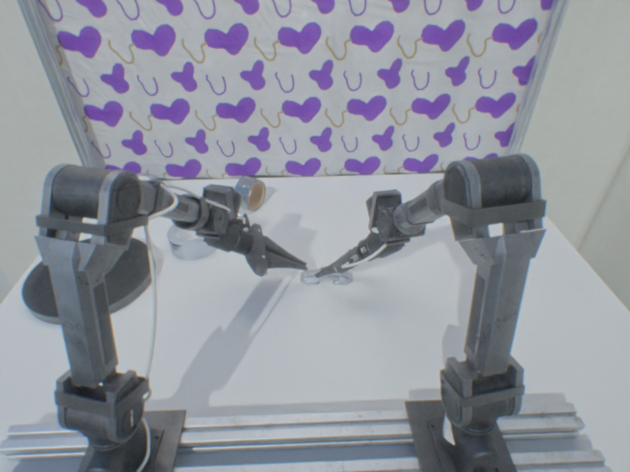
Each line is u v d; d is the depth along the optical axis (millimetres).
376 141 1294
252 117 1246
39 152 1382
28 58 1199
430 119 1257
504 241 419
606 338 822
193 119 1242
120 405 491
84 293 440
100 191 430
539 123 1362
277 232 1115
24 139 1352
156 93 1183
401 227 672
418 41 1125
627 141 1410
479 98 1228
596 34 1196
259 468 593
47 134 1343
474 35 1125
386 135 1282
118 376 508
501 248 421
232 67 1148
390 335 833
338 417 653
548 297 913
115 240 444
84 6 1040
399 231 696
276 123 1259
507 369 513
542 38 1112
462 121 1279
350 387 740
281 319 869
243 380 754
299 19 1078
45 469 633
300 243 1076
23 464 639
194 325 859
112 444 531
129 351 808
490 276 438
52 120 1315
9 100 1272
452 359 524
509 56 1153
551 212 1588
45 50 1066
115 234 443
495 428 631
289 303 906
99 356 474
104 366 483
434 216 594
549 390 732
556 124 1365
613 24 1181
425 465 589
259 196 1218
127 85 1173
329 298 917
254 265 812
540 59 1126
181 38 1102
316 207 1212
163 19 1072
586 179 1500
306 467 594
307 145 1294
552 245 1059
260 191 1213
